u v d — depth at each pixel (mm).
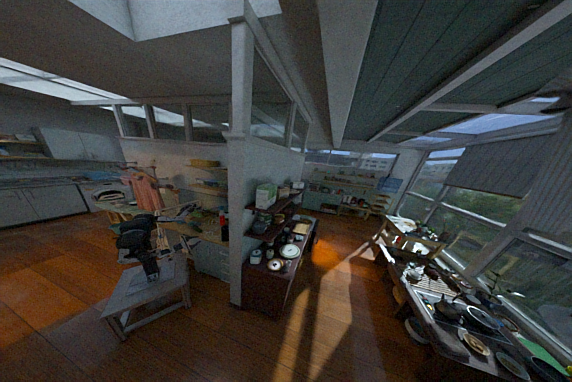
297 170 1751
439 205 2293
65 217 2330
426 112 1462
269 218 974
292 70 834
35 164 2163
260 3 522
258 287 1025
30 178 2189
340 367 907
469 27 602
